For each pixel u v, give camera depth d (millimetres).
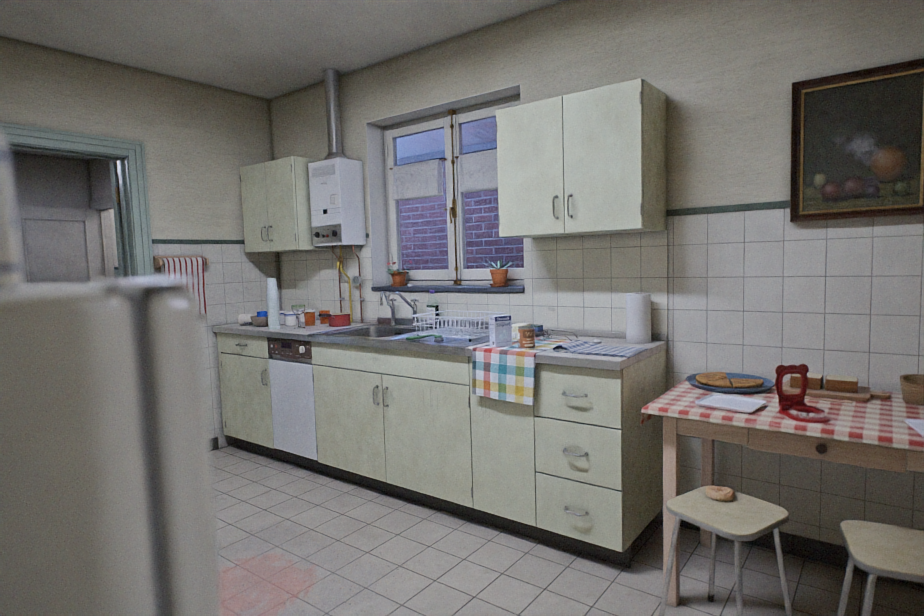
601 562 2422
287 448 3647
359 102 3786
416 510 2986
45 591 466
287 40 3236
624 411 2275
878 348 2194
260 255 4346
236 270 4190
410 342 2881
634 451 2378
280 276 4486
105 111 3467
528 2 2854
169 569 555
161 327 537
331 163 3690
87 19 2885
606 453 2302
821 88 2207
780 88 2316
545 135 2613
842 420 1806
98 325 492
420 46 3391
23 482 452
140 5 2751
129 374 514
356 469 3254
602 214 2479
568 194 2569
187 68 3636
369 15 2944
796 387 2180
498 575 2348
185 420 555
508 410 2577
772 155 2354
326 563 2486
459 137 3509
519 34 3017
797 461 2396
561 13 2863
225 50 3356
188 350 556
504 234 2795
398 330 3564
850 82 2149
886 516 2225
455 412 2768
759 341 2445
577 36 2822
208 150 3994
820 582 2226
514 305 3176
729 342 2518
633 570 2353
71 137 3311
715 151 2485
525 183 2698
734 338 2504
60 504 473
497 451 2634
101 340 494
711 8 2445
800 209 2298
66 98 3302
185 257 3868
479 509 2730
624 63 2693
